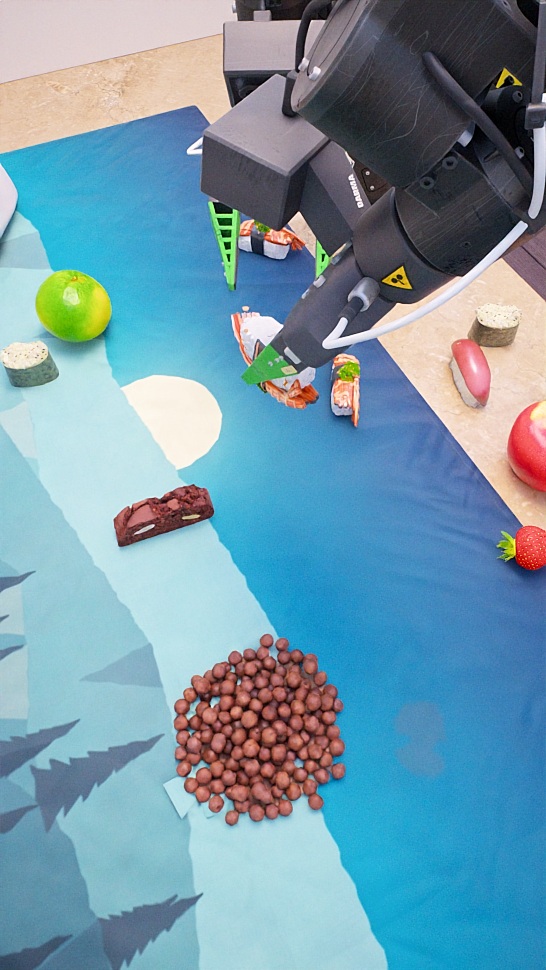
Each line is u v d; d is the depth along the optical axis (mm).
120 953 416
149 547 568
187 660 516
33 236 789
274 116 301
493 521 584
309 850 447
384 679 509
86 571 553
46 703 498
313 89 224
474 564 562
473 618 536
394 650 522
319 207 310
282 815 452
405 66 215
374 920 426
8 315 718
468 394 647
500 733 489
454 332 709
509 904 432
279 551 567
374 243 298
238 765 465
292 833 453
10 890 434
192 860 444
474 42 208
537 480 571
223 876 439
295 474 609
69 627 530
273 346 352
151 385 666
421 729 490
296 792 456
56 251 774
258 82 418
